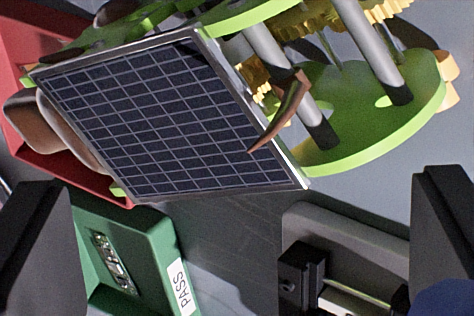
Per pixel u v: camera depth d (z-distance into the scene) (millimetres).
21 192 124
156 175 232
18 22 350
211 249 411
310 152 210
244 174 213
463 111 259
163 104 209
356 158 198
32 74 227
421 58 233
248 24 183
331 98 237
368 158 198
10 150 436
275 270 387
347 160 198
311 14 241
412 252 131
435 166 125
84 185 413
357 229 318
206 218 395
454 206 111
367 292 333
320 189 328
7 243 108
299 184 204
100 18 255
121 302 508
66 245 128
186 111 207
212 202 382
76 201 436
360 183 311
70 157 433
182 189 231
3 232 111
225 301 438
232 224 384
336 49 274
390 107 213
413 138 279
